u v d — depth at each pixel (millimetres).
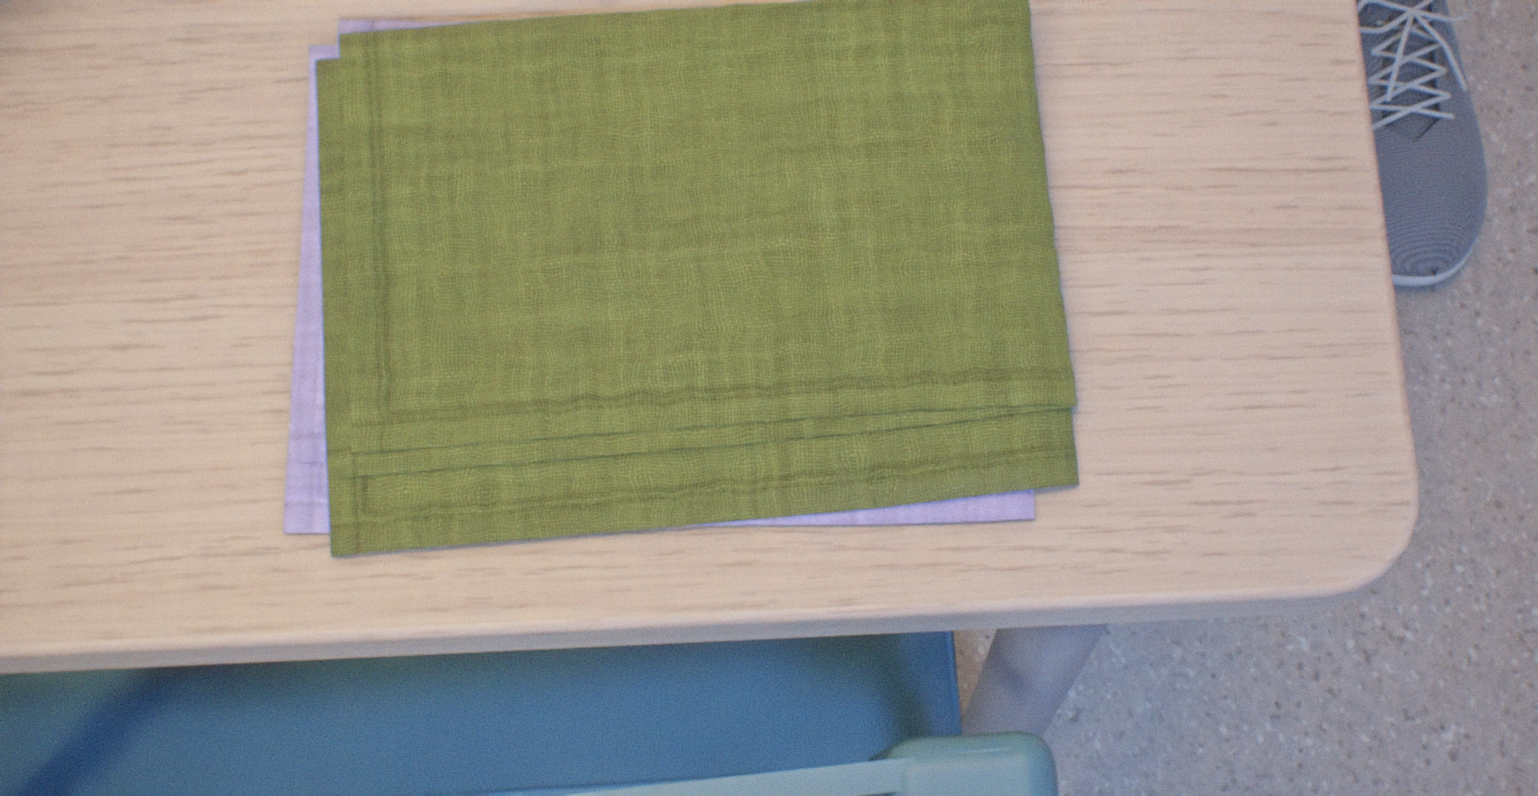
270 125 657
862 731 897
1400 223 1396
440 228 638
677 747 894
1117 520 624
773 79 652
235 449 627
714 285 634
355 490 618
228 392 632
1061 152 657
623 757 893
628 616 614
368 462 619
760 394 624
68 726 894
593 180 643
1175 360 638
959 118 650
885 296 633
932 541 621
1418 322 1431
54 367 634
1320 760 1347
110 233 646
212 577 616
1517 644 1369
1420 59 1405
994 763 583
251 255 644
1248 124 660
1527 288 1439
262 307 640
